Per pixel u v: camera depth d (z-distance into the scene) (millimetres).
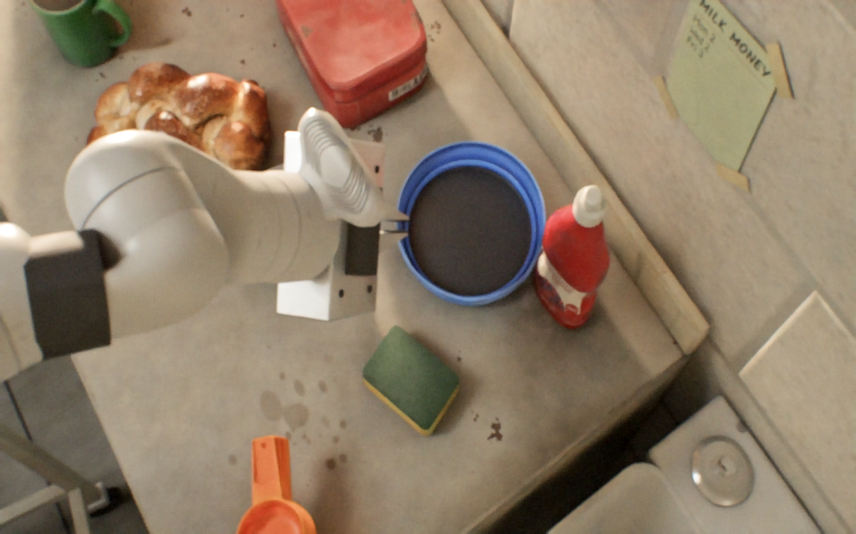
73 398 1925
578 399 1001
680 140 889
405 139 1116
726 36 749
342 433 986
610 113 989
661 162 940
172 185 534
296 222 643
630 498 1098
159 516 954
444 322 1032
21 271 486
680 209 950
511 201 1083
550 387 1006
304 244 655
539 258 1001
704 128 837
